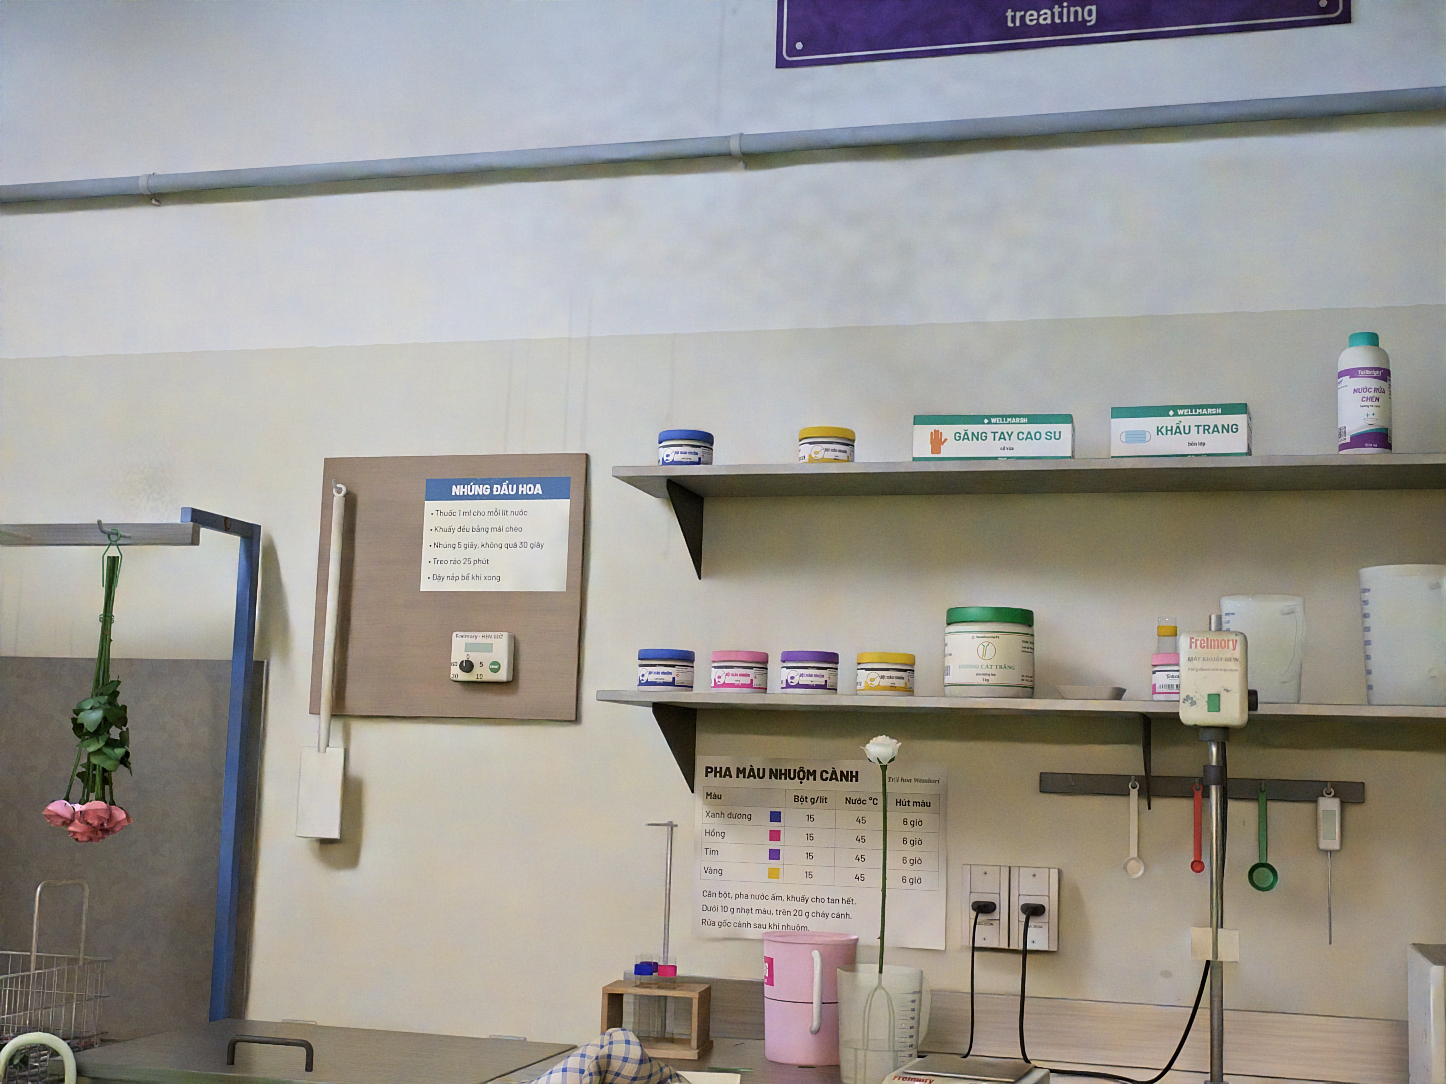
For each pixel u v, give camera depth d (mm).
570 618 2958
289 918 3045
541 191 3089
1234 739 2666
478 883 2961
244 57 3286
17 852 3188
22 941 3162
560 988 2900
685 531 2835
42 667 3222
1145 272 2790
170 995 3071
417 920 2982
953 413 2844
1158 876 2671
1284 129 2759
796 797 2827
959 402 2844
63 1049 2460
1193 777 2657
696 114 3029
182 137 3301
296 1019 3018
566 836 2930
